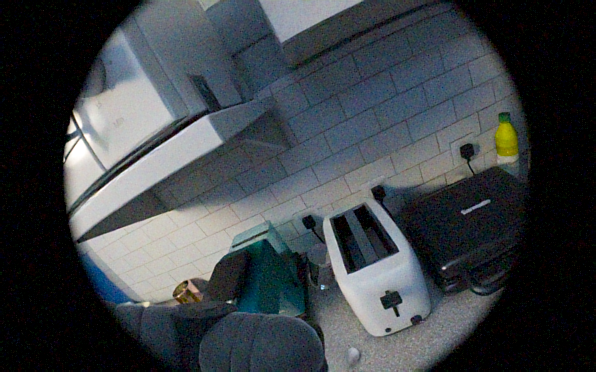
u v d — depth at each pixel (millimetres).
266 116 455
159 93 167
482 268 360
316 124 563
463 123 559
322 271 524
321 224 688
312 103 541
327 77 515
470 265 339
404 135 576
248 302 344
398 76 512
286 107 544
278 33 215
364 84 521
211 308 56
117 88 162
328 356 413
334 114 552
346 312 486
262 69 516
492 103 532
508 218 347
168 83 184
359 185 639
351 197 657
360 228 448
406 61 496
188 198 656
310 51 392
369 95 532
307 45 310
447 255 365
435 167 616
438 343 330
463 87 518
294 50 296
